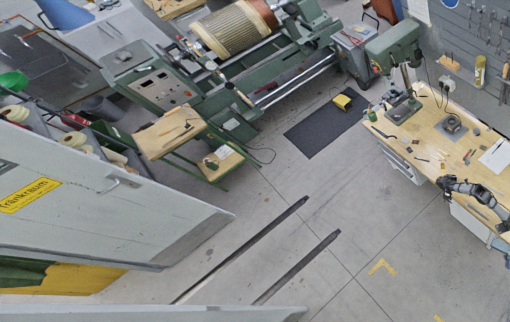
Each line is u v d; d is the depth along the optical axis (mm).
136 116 3542
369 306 2444
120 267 2326
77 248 1979
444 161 2117
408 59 1983
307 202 2922
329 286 2530
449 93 2282
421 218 2805
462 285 2502
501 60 1609
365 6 4415
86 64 3286
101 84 3475
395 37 1747
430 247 2668
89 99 3366
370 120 2297
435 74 2222
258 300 2486
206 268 2636
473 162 2106
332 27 3283
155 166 3184
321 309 2448
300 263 2625
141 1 3306
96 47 3006
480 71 1700
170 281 2591
